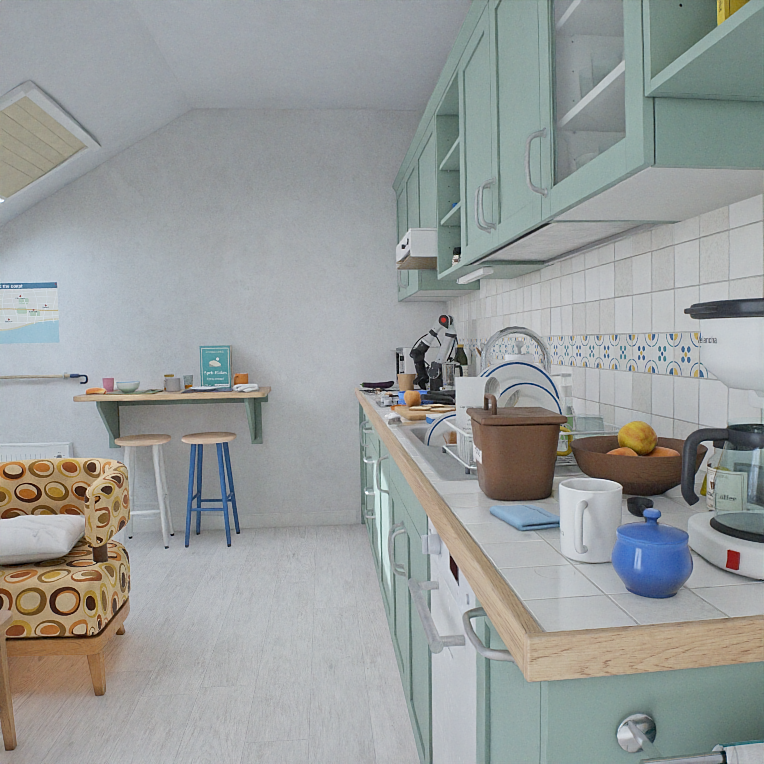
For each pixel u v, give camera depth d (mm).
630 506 1013
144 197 3913
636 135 942
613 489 846
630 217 1336
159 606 2848
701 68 817
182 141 3916
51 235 3875
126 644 2478
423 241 2639
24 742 1841
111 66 2997
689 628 621
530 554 848
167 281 3952
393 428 2119
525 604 689
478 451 1182
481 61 1860
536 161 1389
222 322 3995
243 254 3985
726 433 791
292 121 3968
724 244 1235
